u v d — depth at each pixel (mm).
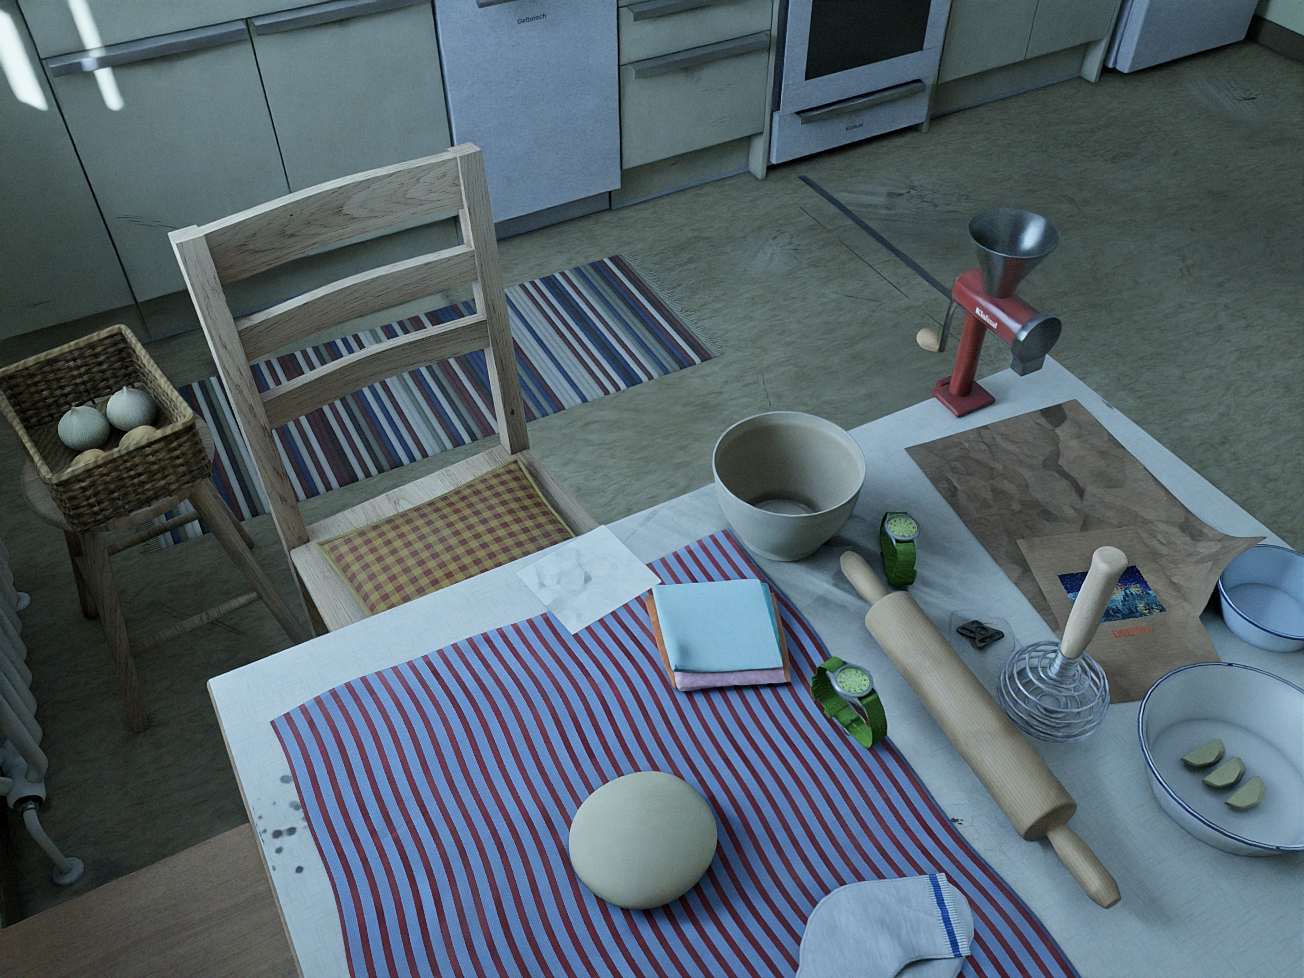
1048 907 955
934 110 3520
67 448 1804
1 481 2403
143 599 2175
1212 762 1035
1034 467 1330
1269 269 2948
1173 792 964
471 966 920
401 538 1613
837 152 3383
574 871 978
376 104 2570
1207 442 2482
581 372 2647
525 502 1674
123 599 2175
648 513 1280
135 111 2331
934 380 2633
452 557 1579
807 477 1273
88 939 1272
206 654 2083
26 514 2335
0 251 2379
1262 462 2437
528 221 3061
